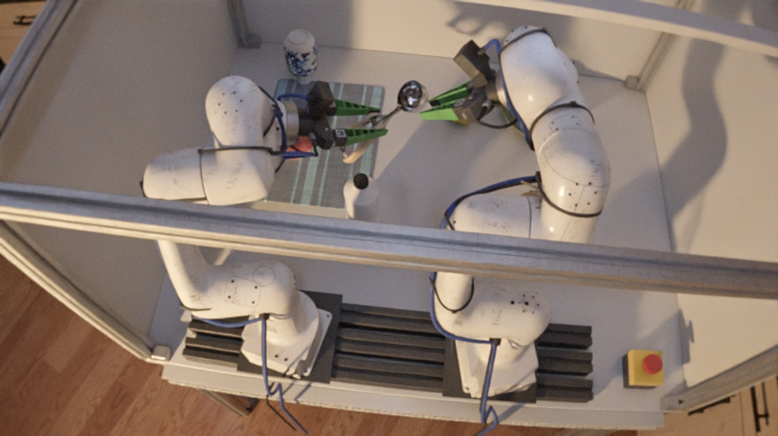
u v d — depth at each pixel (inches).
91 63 30.54
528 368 37.70
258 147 27.29
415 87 40.17
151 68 38.65
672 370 42.40
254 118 27.32
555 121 25.22
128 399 69.32
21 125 24.74
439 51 57.15
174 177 26.66
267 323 34.63
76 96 29.48
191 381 41.18
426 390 40.90
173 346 42.33
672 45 50.23
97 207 19.85
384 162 51.20
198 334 42.58
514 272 19.65
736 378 33.09
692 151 45.26
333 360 40.80
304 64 51.59
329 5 53.06
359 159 51.20
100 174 33.40
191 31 44.87
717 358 37.41
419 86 39.93
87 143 31.40
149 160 40.37
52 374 70.10
